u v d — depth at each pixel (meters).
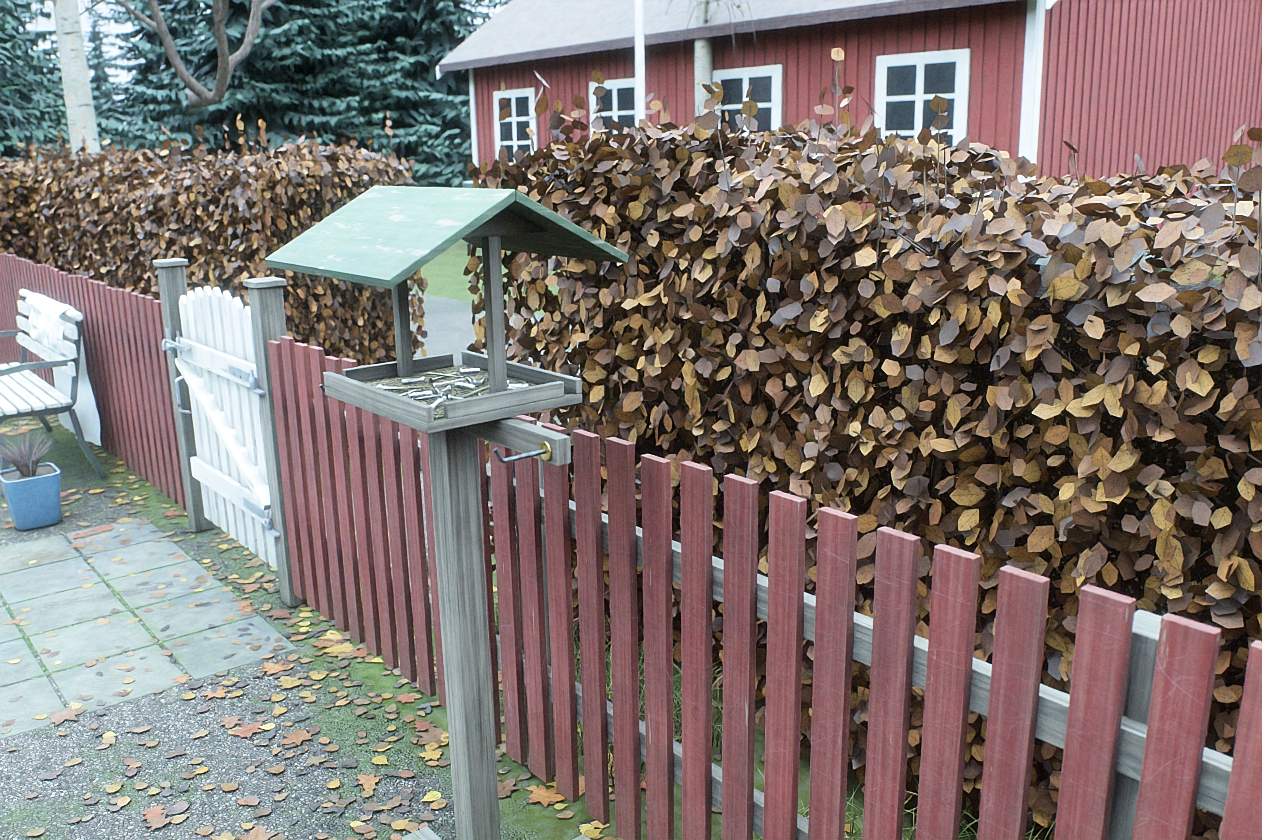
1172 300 1.955
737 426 2.849
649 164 3.083
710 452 3.262
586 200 3.148
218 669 3.419
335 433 3.307
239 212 5.278
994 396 2.196
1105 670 1.439
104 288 5.258
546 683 2.614
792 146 3.349
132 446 5.317
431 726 3.053
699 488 2.026
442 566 2.081
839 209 2.439
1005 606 1.547
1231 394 1.848
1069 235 2.133
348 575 3.423
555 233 1.872
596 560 2.334
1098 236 2.051
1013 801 1.592
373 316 5.606
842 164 2.570
